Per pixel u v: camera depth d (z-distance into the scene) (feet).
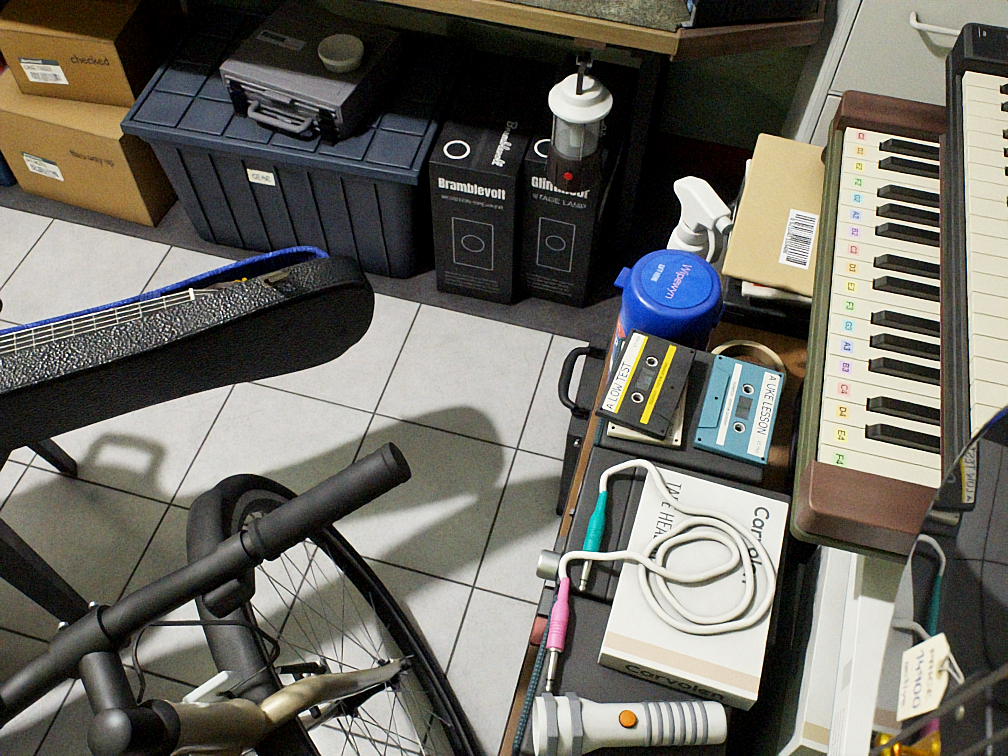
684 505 2.469
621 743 2.161
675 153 7.630
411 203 6.323
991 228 2.200
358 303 4.125
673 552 2.416
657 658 2.259
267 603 5.605
